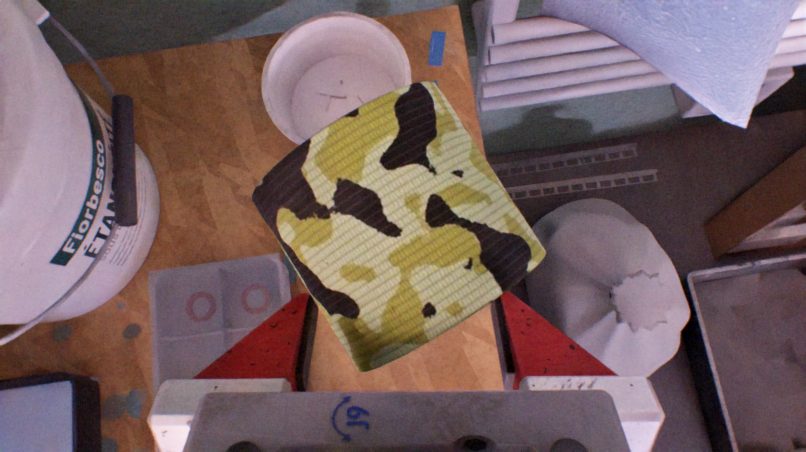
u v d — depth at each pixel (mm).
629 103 1131
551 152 1315
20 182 296
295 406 103
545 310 1113
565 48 664
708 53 500
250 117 510
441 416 101
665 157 1299
